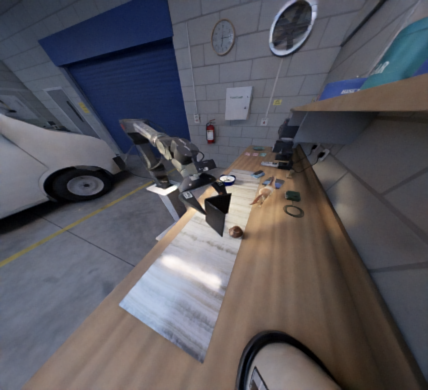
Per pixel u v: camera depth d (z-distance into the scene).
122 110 2.846
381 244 0.300
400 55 0.245
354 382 0.210
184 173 0.339
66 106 3.224
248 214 0.553
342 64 1.018
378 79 0.277
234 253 0.402
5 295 0.916
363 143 0.476
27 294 0.919
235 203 0.621
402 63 0.247
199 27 1.419
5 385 0.610
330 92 0.430
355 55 0.834
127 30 1.650
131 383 0.213
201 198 0.665
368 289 0.275
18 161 1.191
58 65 2.398
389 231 0.294
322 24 1.145
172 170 2.848
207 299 0.304
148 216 1.592
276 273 0.353
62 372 0.223
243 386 0.203
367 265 0.313
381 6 0.724
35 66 2.619
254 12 1.222
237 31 1.345
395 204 0.301
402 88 0.088
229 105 1.789
